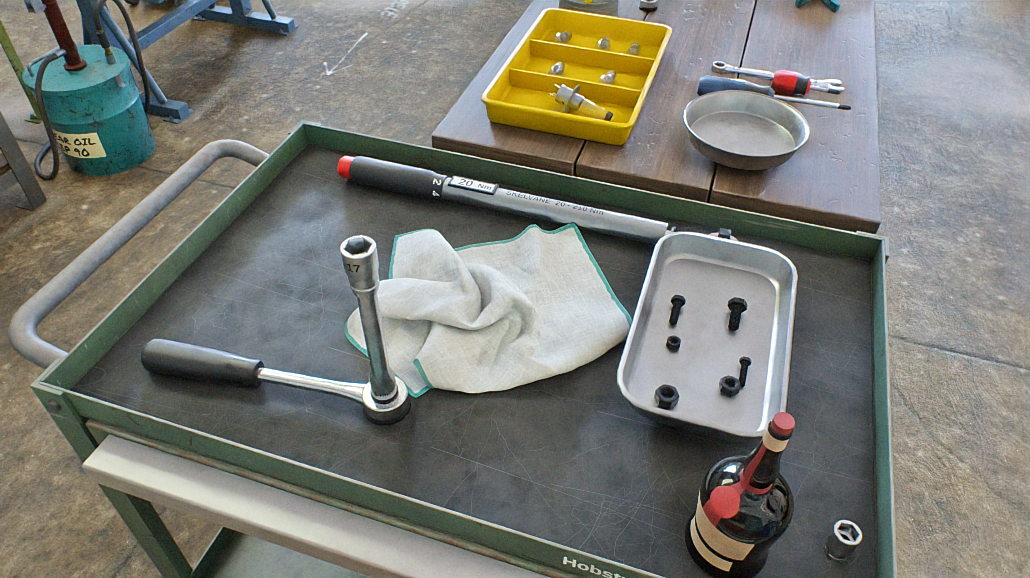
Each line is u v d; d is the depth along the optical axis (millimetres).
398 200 871
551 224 843
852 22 1213
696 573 551
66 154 2306
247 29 3085
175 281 769
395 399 637
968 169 2417
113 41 2461
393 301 711
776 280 753
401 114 2620
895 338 1879
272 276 776
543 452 625
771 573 552
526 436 636
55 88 2125
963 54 2997
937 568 1445
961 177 2385
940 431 1676
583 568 544
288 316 735
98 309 1920
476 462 617
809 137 964
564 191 878
